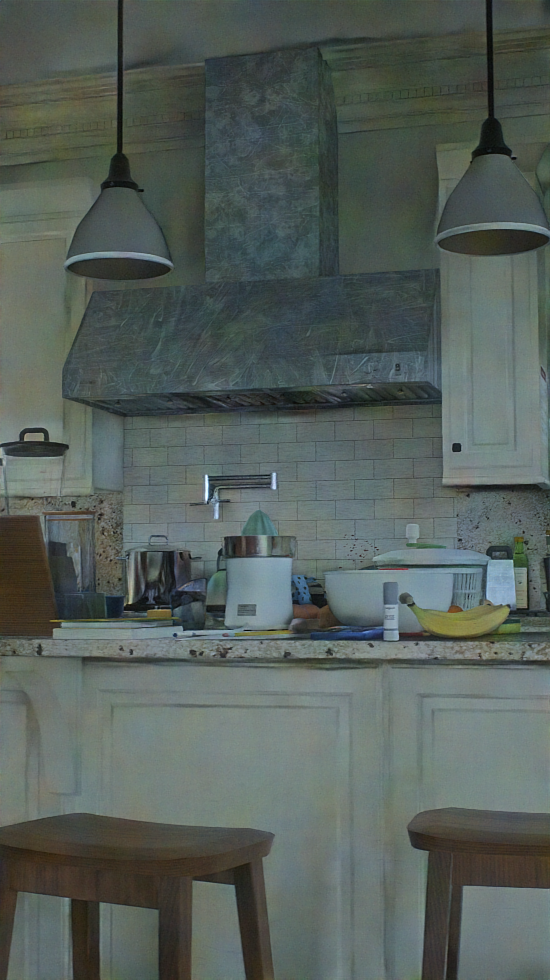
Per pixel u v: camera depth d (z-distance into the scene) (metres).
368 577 2.649
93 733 2.719
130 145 5.672
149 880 1.966
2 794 2.763
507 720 2.508
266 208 5.182
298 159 5.162
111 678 2.717
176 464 5.526
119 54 3.072
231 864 1.985
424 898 2.536
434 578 2.668
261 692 2.637
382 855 2.555
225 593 5.145
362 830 2.564
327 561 5.334
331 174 5.327
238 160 5.225
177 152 5.630
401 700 2.561
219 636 2.533
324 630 2.390
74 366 5.042
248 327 4.977
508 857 2.096
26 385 5.362
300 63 5.186
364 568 5.024
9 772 2.763
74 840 2.066
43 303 5.367
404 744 2.554
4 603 2.647
